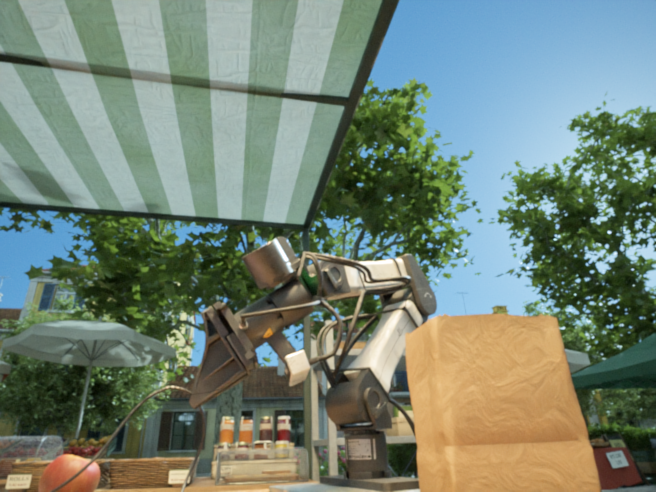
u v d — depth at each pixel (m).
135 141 1.991
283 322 0.578
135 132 1.925
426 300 0.798
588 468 0.426
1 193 2.470
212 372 0.541
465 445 0.422
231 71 1.626
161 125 1.883
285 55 1.579
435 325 0.477
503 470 0.415
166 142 2.001
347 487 0.581
